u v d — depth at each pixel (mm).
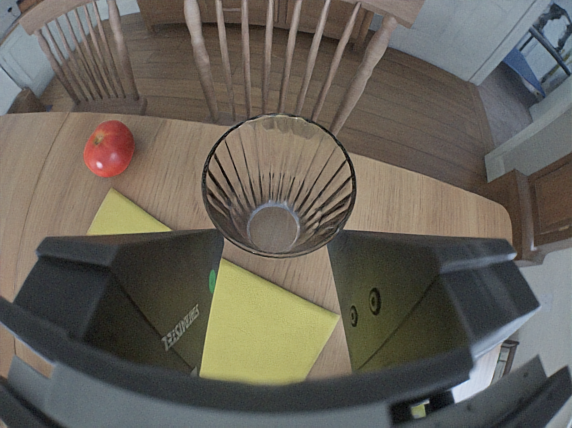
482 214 263
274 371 197
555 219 496
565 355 315
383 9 270
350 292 86
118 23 373
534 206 635
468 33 1010
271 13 340
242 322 210
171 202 239
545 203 561
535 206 628
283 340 207
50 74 1162
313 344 207
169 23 1242
